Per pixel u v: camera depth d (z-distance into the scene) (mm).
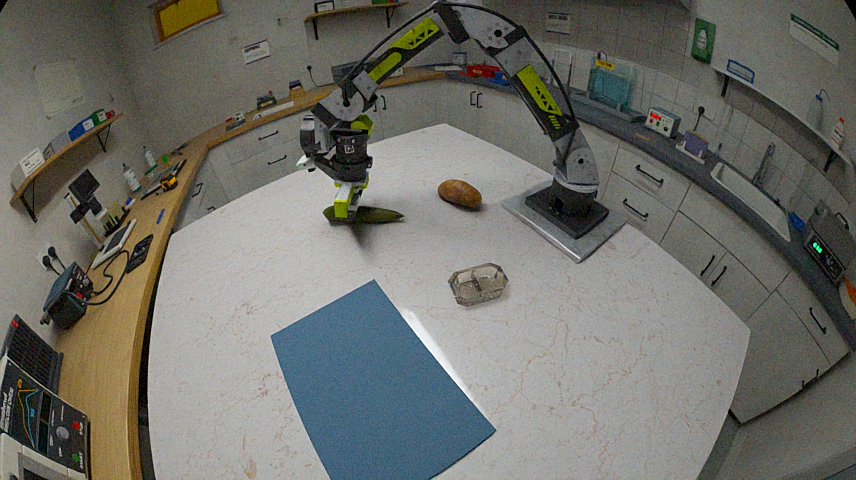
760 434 436
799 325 346
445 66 2093
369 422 297
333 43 1753
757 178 638
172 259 551
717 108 747
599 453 240
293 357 362
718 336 303
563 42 1394
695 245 816
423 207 598
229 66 1435
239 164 1521
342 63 1909
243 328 403
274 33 1459
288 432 288
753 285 570
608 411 276
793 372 348
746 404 588
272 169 1679
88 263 579
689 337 319
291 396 320
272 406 312
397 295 439
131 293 449
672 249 936
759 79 431
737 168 771
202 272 506
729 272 678
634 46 993
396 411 306
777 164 525
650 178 925
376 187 672
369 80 350
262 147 1547
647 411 261
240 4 1150
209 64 1328
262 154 1575
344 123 433
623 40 1028
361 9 1558
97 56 512
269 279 479
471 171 699
